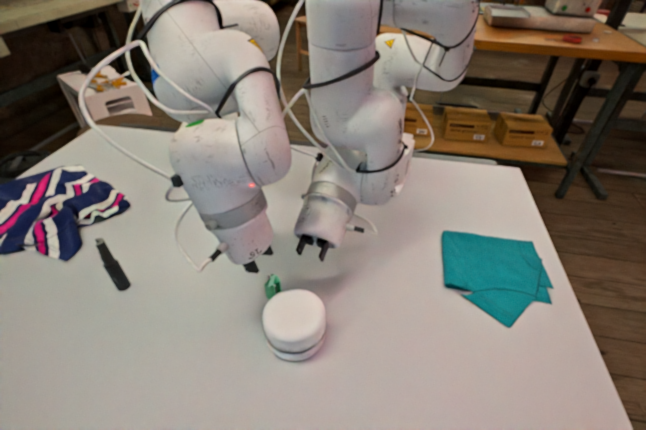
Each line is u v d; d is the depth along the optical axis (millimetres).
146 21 370
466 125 2096
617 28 2002
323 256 494
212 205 371
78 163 790
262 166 356
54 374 435
